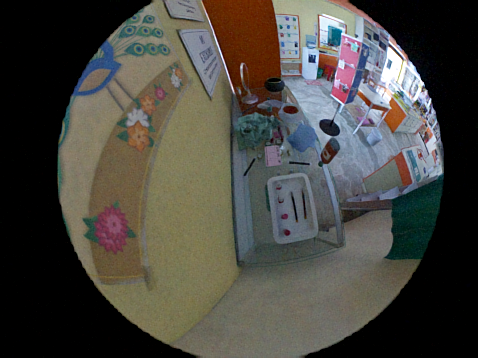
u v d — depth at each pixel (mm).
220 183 400
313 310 92
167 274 98
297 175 454
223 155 475
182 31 135
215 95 449
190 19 141
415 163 288
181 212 184
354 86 773
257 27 407
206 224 258
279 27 1258
